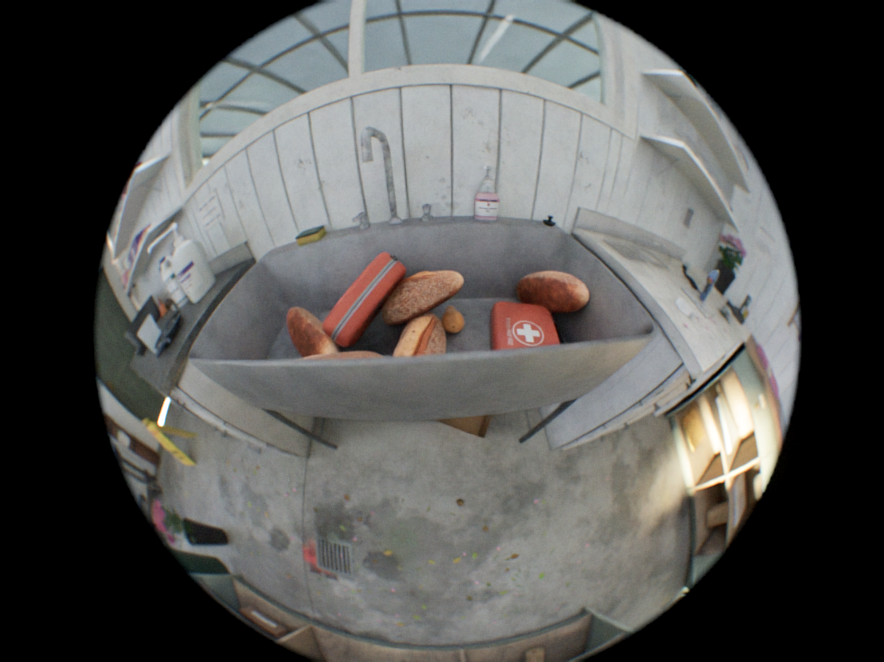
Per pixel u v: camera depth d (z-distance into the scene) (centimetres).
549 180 49.0
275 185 39.6
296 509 61.1
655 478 58.7
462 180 50.4
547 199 54.2
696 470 39.9
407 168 46.3
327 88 20.1
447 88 27.3
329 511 65.1
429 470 85.3
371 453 89.9
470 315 66.0
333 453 87.6
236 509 44.5
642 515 45.8
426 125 36.5
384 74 21.1
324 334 47.3
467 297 70.7
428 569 49.1
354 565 45.9
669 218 48.2
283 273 55.6
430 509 71.7
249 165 29.9
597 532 50.1
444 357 22.8
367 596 32.7
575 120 30.6
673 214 45.8
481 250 58.5
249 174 32.1
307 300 65.0
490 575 45.4
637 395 38.7
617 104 20.4
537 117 32.8
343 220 55.8
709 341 21.9
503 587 39.2
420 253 58.1
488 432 98.2
